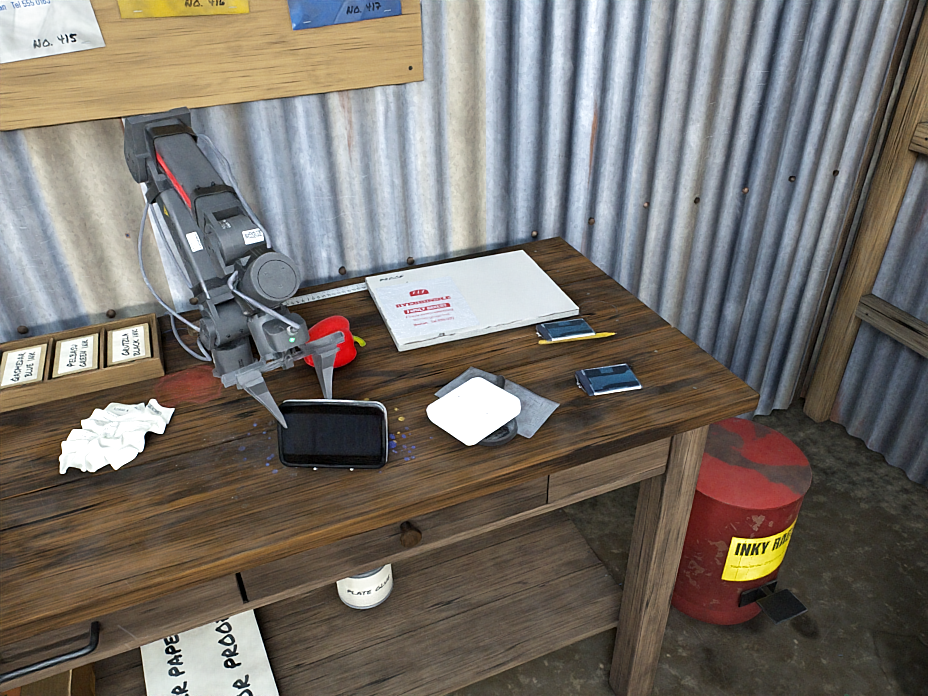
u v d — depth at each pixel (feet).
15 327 4.356
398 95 4.537
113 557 2.836
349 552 3.273
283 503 3.061
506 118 4.884
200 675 4.501
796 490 5.083
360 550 3.294
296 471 3.224
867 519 6.616
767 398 7.778
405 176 4.857
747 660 5.468
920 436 6.873
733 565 5.320
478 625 4.947
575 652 5.554
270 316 3.070
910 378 6.834
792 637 5.623
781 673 5.375
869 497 6.844
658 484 4.013
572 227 5.628
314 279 4.994
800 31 5.458
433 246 5.191
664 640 5.624
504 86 4.765
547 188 5.345
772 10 5.290
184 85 3.839
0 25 3.402
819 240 6.842
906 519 6.606
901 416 7.007
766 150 5.977
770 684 5.304
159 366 3.823
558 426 3.447
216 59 3.834
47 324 4.453
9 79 3.531
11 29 3.425
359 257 5.033
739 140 5.826
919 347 6.426
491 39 4.616
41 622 2.633
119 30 3.601
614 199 5.609
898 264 6.677
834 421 7.774
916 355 6.706
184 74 3.812
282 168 4.486
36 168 4.017
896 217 6.485
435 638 4.870
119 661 4.775
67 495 3.128
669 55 5.140
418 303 4.352
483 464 3.237
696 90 5.410
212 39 3.779
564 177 5.303
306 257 4.865
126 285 4.539
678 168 5.680
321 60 4.038
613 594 5.136
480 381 3.589
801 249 6.786
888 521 6.590
